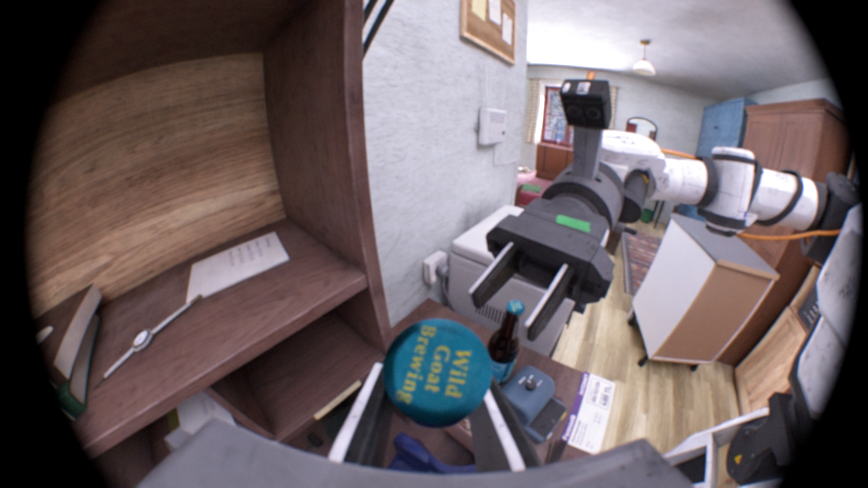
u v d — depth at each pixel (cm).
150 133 13.0
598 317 158.0
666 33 106.6
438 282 84.1
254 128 24.4
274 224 30.3
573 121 18.6
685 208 227.8
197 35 9.9
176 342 10.8
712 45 81.9
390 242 57.9
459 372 6.3
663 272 113.7
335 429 34.2
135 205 13.5
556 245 17.3
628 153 22.3
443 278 73.8
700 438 19.2
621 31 139.8
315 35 13.3
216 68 16.9
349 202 18.1
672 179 23.2
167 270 18.3
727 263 63.1
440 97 55.3
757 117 74.2
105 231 10.2
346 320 31.8
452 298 82.3
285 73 18.2
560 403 41.5
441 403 5.7
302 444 33.3
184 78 14.1
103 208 9.6
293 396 20.7
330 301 18.4
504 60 73.6
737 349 81.3
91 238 8.4
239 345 12.5
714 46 81.2
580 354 130.6
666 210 312.2
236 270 19.8
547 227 19.1
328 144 17.1
